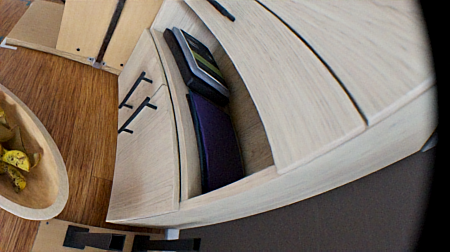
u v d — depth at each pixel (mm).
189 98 328
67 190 485
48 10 1087
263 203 119
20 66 850
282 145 63
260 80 99
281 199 89
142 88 497
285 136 60
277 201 98
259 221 155
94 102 777
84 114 743
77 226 506
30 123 604
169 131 316
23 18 1006
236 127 309
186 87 359
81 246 473
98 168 633
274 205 112
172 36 423
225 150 252
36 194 521
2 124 605
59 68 862
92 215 549
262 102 96
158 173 315
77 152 660
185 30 440
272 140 77
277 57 68
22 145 593
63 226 508
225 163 236
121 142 569
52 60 887
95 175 620
